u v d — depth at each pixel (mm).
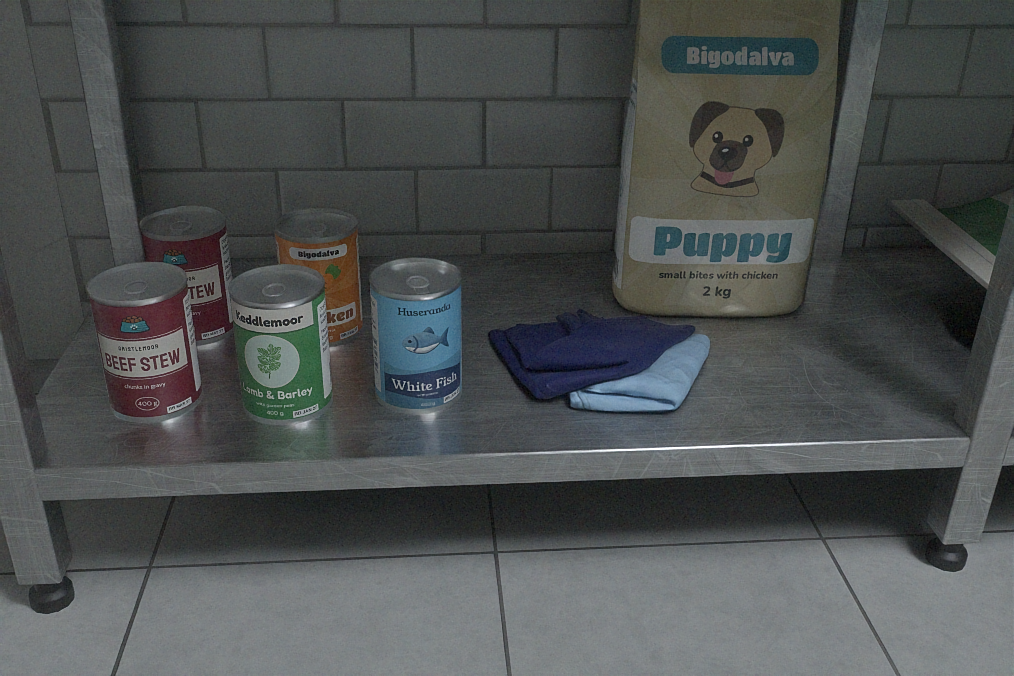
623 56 1083
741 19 907
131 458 780
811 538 930
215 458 782
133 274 824
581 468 808
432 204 1142
